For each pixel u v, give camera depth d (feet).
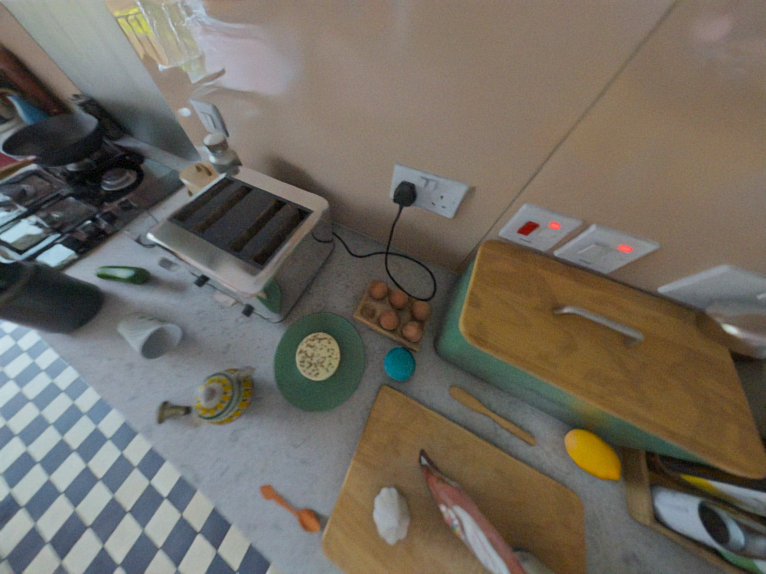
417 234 1.873
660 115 0.798
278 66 1.351
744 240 0.937
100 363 1.621
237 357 1.638
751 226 0.896
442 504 0.979
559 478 1.280
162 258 1.512
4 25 2.584
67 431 3.732
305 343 1.546
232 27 1.307
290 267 1.482
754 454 0.878
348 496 1.200
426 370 1.585
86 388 4.068
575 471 1.296
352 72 1.178
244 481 1.280
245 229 1.509
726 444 0.895
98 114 2.991
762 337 0.954
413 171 1.414
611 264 1.250
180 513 3.216
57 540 3.081
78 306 1.681
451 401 1.484
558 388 1.073
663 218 1.011
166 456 1.341
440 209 1.531
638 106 0.806
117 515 3.206
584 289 1.265
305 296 1.896
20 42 2.707
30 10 2.144
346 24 1.037
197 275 1.710
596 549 1.137
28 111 3.245
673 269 1.146
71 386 4.088
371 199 1.824
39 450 3.600
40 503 3.276
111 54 2.053
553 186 1.126
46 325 1.584
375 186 1.698
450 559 1.081
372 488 1.216
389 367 1.432
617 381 1.017
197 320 1.789
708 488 1.063
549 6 0.739
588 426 1.257
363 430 1.370
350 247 2.172
